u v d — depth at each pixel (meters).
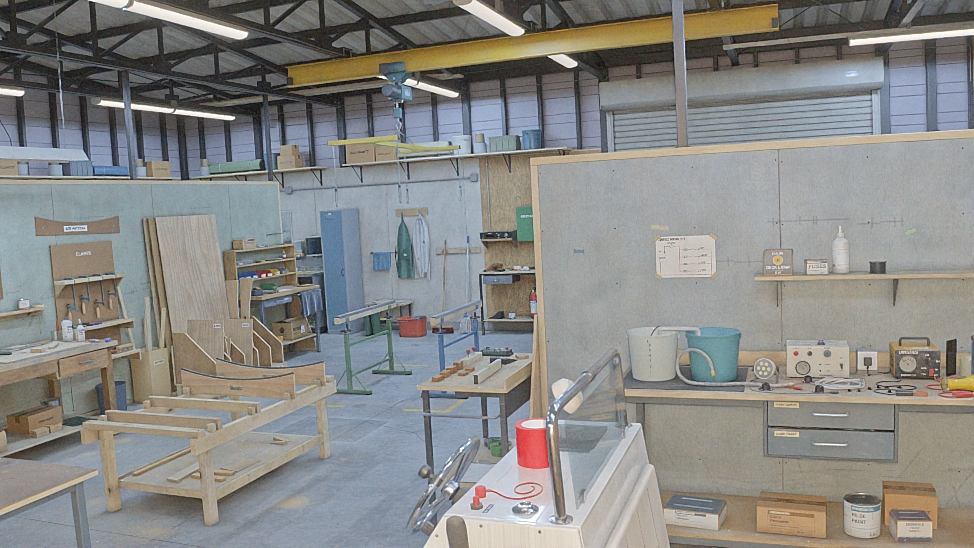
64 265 6.886
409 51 7.497
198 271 8.380
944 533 3.352
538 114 10.433
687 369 3.848
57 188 6.848
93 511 4.757
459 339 7.594
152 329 7.907
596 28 6.852
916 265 3.588
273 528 4.398
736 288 3.887
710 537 3.518
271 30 6.600
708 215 3.898
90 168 10.436
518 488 1.827
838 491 3.813
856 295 3.694
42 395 6.663
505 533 1.633
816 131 9.215
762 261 3.830
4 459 3.230
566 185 4.137
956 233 3.514
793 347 3.541
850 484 3.789
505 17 6.259
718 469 4.011
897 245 3.608
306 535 4.283
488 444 4.682
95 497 5.005
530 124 10.577
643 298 4.056
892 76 8.976
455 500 2.220
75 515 3.027
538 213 4.206
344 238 11.151
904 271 3.565
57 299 6.809
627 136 9.999
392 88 7.348
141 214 7.791
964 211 3.492
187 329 7.949
